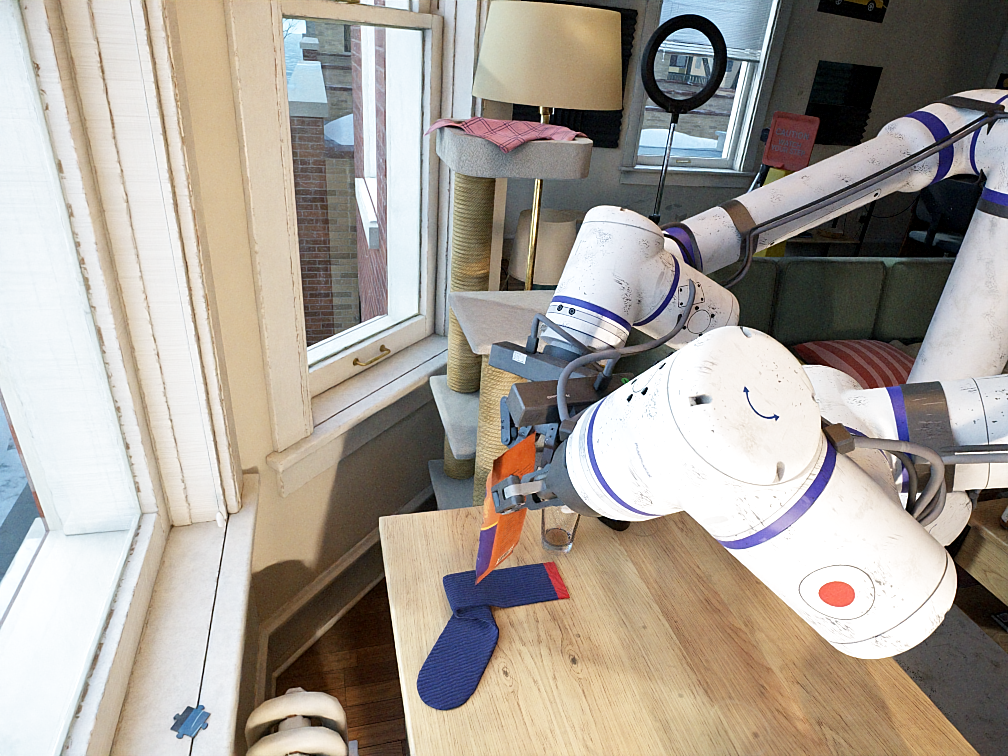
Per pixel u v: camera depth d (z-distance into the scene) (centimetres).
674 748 77.0
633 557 106.0
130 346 98.7
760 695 84.5
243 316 121.1
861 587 38.0
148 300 96.1
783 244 329.6
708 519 40.2
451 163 121.7
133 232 91.1
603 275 71.2
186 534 114.3
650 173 488.4
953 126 90.4
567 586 99.1
